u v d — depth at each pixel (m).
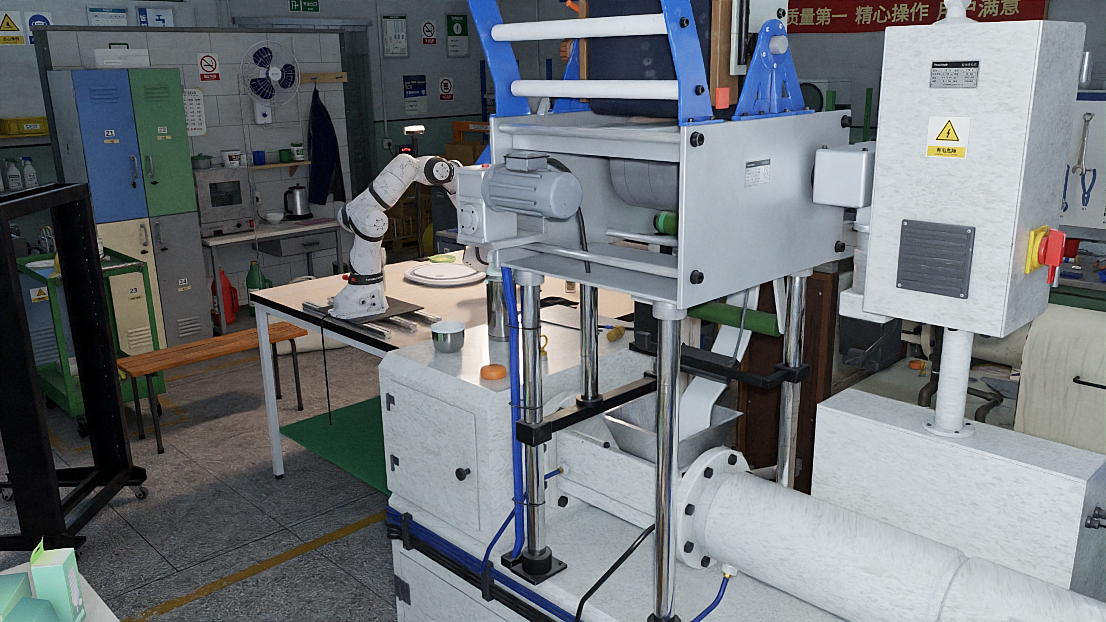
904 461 1.472
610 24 1.261
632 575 1.728
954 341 1.401
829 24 7.461
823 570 1.364
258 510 3.651
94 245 3.480
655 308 1.351
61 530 3.215
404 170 3.219
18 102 7.103
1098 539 1.401
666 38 1.402
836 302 2.791
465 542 1.881
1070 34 1.263
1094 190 4.094
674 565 1.473
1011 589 1.211
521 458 1.694
